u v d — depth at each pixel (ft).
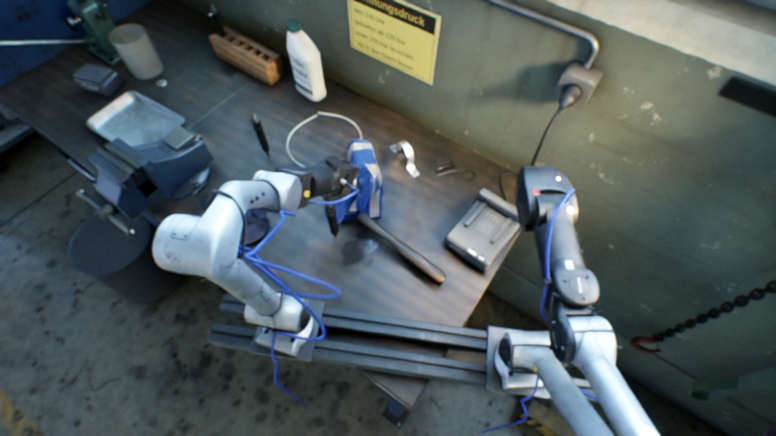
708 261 3.463
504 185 3.747
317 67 3.938
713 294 3.694
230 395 5.449
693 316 4.051
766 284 3.043
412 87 4.043
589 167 3.483
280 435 5.216
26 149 7.564
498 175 3.805
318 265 3.298
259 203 1.885
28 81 4.346
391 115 4.182
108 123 4.047
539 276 5.161
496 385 2.705
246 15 4.804
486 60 3.315
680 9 2.316
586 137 3.287
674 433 5.308
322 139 3.997
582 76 2.781
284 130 4.049
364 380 5.577
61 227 6.725
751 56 2.281
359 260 3.326
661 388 5.385
